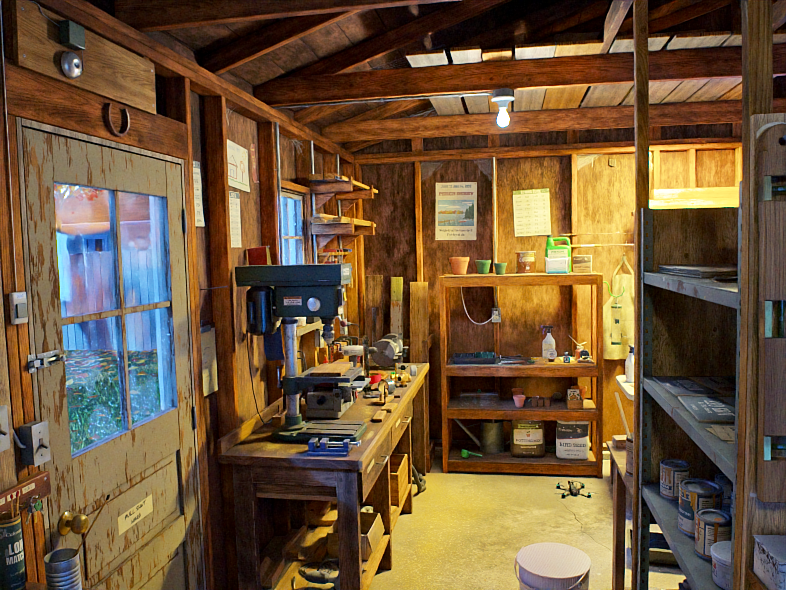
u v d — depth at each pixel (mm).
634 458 2061
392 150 5153
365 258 5262
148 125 2183
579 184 4914
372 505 3663
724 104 4027
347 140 4485
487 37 3709
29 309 1623
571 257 4948
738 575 1102
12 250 1569
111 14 2115
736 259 1973
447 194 5099
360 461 2557
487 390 5165
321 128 4512
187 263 2446
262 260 3174
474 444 5127
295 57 3125
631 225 4868
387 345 4343
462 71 3120
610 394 4993
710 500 1609
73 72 1738
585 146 4800
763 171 995
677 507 1820
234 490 2700
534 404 4663
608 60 2995
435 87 3150
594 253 4933
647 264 1976
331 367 2915
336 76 3234
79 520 1718
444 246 5138
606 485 4395
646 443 2018
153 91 2186
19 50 1569
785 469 1001
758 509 1060
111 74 1949
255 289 2879
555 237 4977
